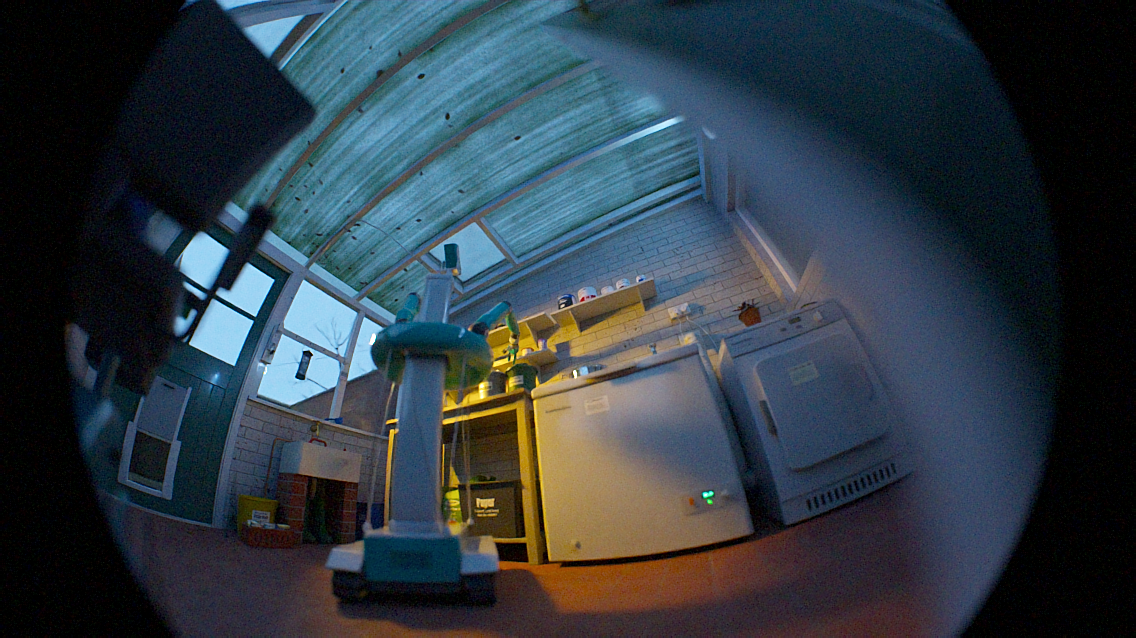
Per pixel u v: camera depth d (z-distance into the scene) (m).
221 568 0.393
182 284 0.192
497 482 1.315
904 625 0.117
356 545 0.675
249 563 0.535
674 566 0.761
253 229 0.313
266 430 1.340
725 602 0.426
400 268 2.291
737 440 1.265
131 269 0.120
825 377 0.901
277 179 1.393
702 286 1.967
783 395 0.952
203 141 0.175
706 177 2.081
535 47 1.280
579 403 1.302
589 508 1.059
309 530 1.334
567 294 2.221
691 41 0.125
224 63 0.163
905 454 0.646
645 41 0.153
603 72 1.470
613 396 1.253
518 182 2.029
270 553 0.734
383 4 0.857
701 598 0.480
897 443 0.679
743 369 1.099
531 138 1.769
